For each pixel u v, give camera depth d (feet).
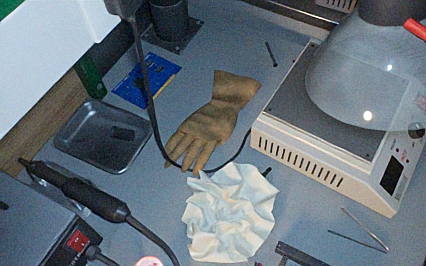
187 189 2.330
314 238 2.151
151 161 2.440
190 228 2.194
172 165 2.420
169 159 2.293
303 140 2.137
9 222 1.800
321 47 2.457
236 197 2.276
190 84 2.760
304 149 2.131
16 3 1.006
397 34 2.725
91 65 2.453
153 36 2.998
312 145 2.122
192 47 2.950
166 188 2.338
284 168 2.383
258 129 2.212
